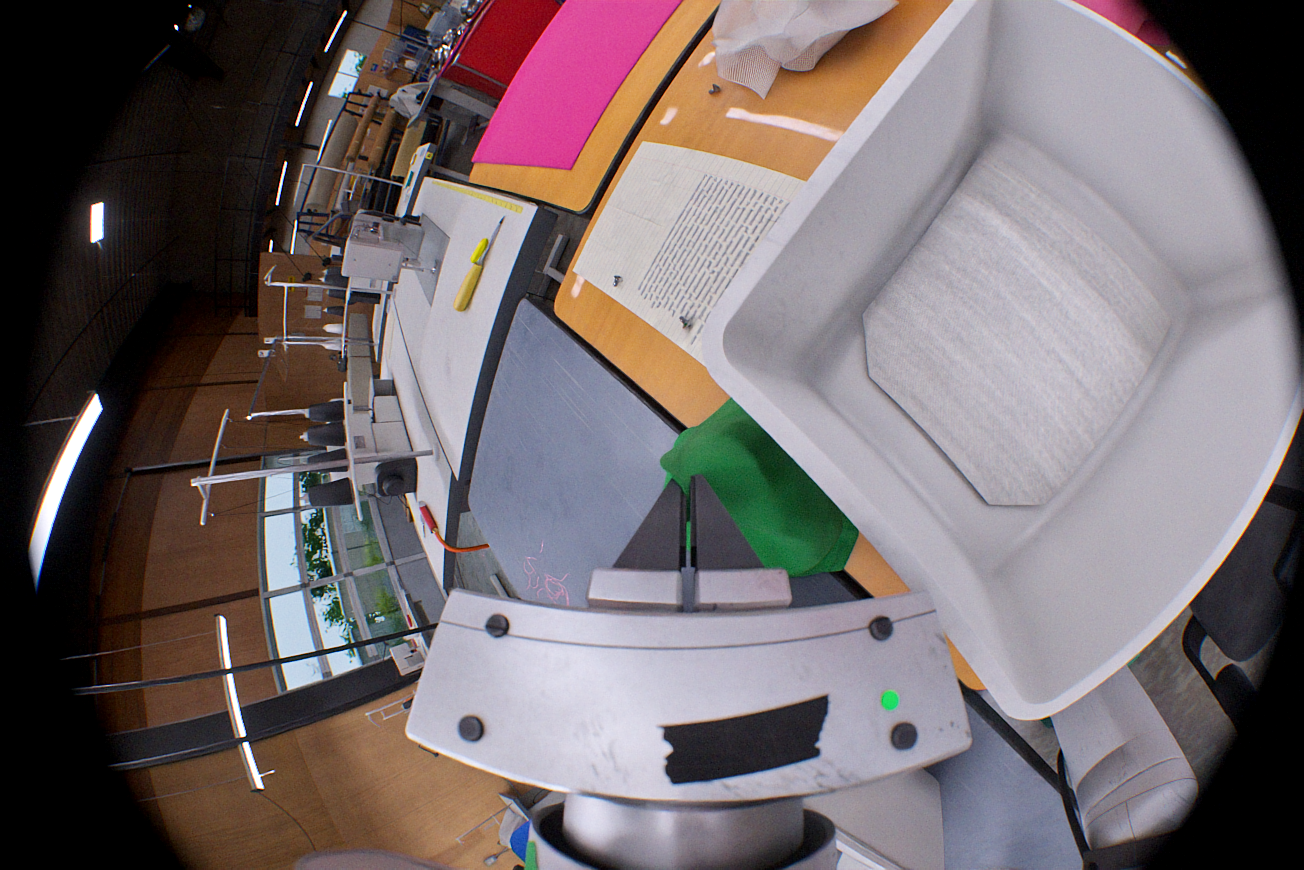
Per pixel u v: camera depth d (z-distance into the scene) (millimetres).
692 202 254
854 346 193
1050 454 116
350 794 1066
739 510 148
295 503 2804
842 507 107
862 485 110
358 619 2470
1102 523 74
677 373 283
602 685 55
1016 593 110
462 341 520
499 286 426
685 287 269
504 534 515
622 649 61
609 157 307
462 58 1035
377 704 1958
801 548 187
